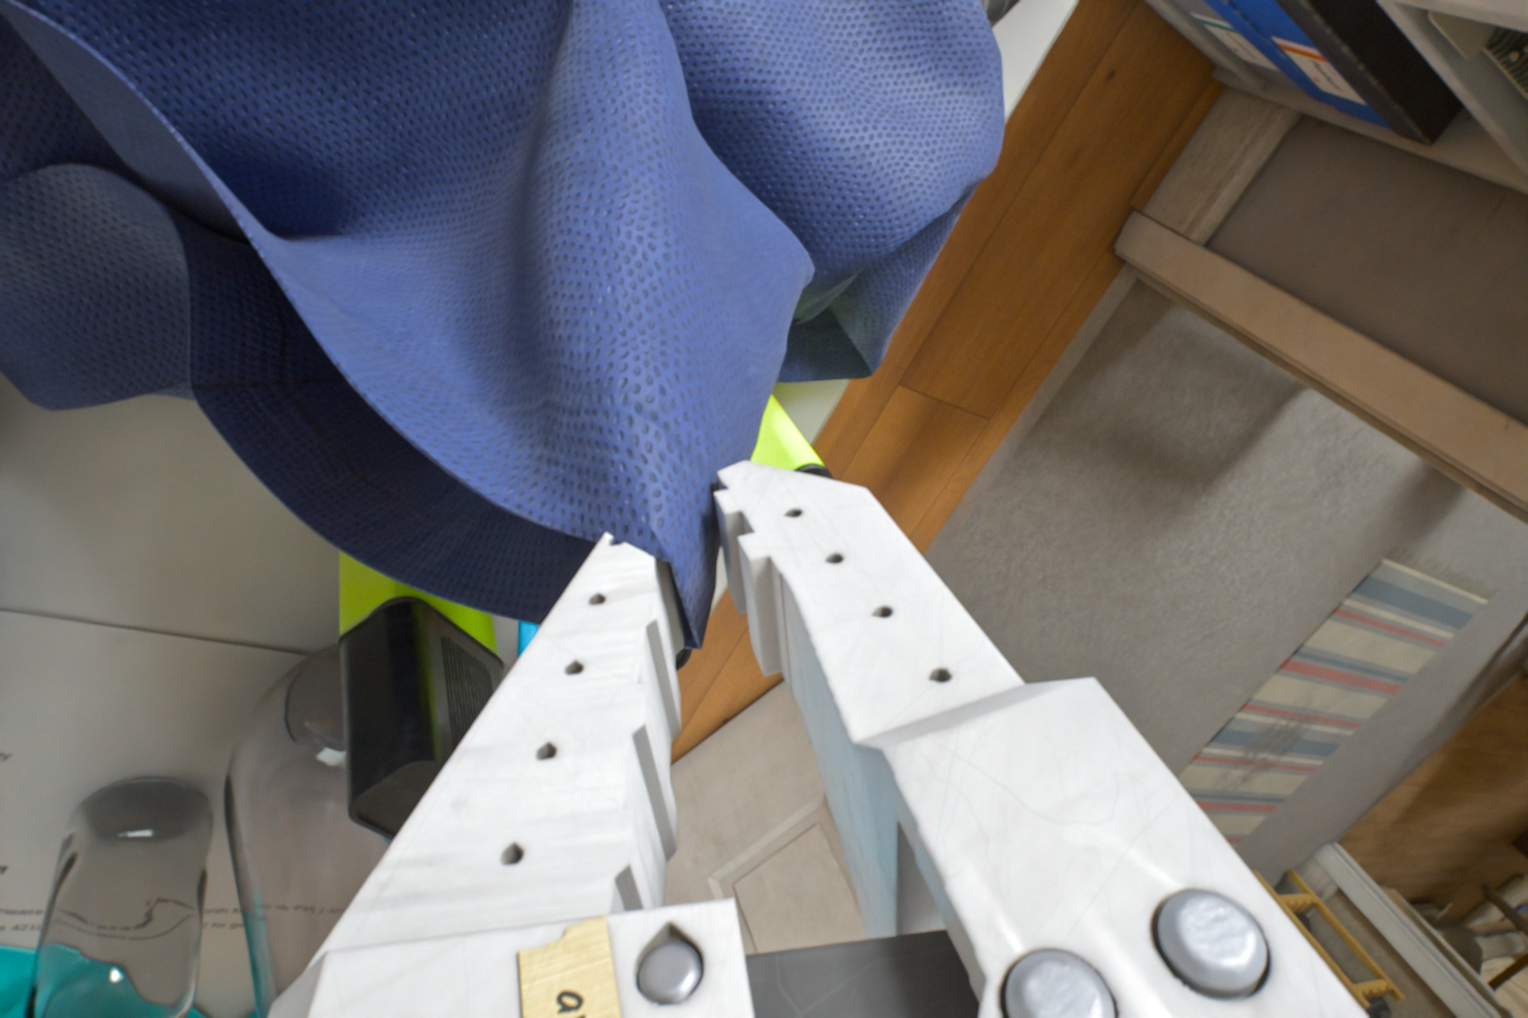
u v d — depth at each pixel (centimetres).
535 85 16.4
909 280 27.2
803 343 28.8
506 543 14.6
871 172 20.7
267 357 18.4
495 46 16.6
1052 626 177.8
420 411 12.6
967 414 136.5
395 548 15.5
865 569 9.6
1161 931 5.3
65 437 22.6
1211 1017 5.0
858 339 28.6
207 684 28.2
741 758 151.6
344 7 15.8
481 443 12.5
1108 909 5.5
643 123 13.8
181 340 20.4
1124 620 186.2
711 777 152.6
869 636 8.7
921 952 6.1
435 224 18.0
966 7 21.4
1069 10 25.8
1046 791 6.1
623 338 11.7
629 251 12.5
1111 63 111.1
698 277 13.3
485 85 16.9
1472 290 92.0
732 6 18.8
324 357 19.4
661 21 15.5
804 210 20.9
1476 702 291.4
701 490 11.4
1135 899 5.5
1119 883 5.6
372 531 16.1
